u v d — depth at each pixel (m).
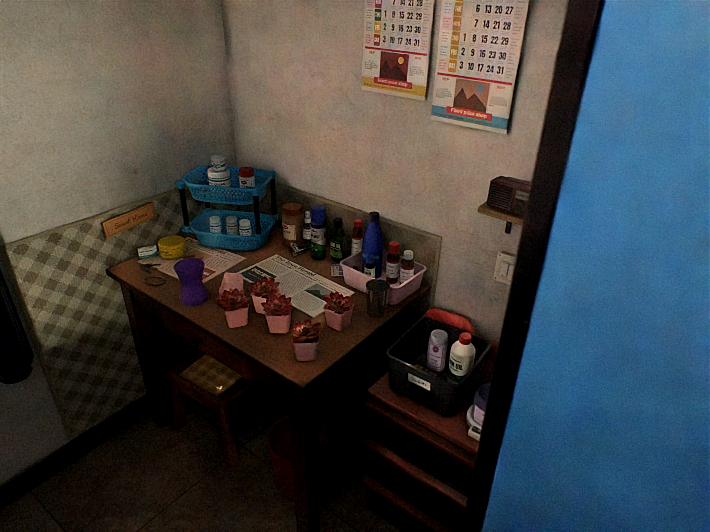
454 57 1.371
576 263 0.704
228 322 1.488
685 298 0.636
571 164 0.658
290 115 1.847
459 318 1.564
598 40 0.587
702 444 0.694
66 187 1.621
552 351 0.781
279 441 1.878
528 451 0.886
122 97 1.671
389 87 1.532
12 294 1.594
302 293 1.663
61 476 1.908
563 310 0.744
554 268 0.727
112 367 1.967
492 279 1.590
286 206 1.892
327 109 1.732
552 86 0.635
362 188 1.771
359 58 1.578
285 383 1.334
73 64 1.523
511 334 0.814
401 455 1.558
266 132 1.958
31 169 1.523
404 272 1.656
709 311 0.625
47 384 1.784
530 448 0.881
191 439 2.072
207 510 1.803
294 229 1.898
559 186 0.681
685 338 0.654
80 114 1.584
